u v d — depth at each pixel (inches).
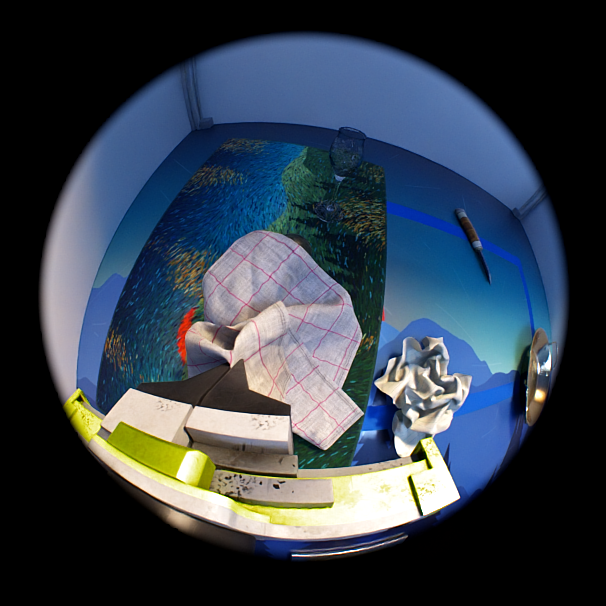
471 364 9.36
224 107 13.62
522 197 14.71
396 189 13.54
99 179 6.68
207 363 5.59
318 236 10.92
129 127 6.88
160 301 8.80
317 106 13.86
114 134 5.85
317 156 13.76
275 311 6.12
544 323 11.68
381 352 9.21
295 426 7.23
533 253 15.60
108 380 6.88
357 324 9.05
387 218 12.20
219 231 10.47
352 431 7.72
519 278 12.82
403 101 11.36
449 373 9.09
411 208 12.97
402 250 11.42
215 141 14.05
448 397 6.96
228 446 2.21
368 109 13.31
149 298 8.77
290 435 2.54
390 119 13.79
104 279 8.81
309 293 9.20
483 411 8.30
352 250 10.84
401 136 15.36
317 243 10.75
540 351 9.67
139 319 8.33
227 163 12.67
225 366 4.36
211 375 3.77
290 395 7.96
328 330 8.51
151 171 11.90
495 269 12.39
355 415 7.95
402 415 8.11
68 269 6.02
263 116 15.16
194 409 2.45
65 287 5.89
